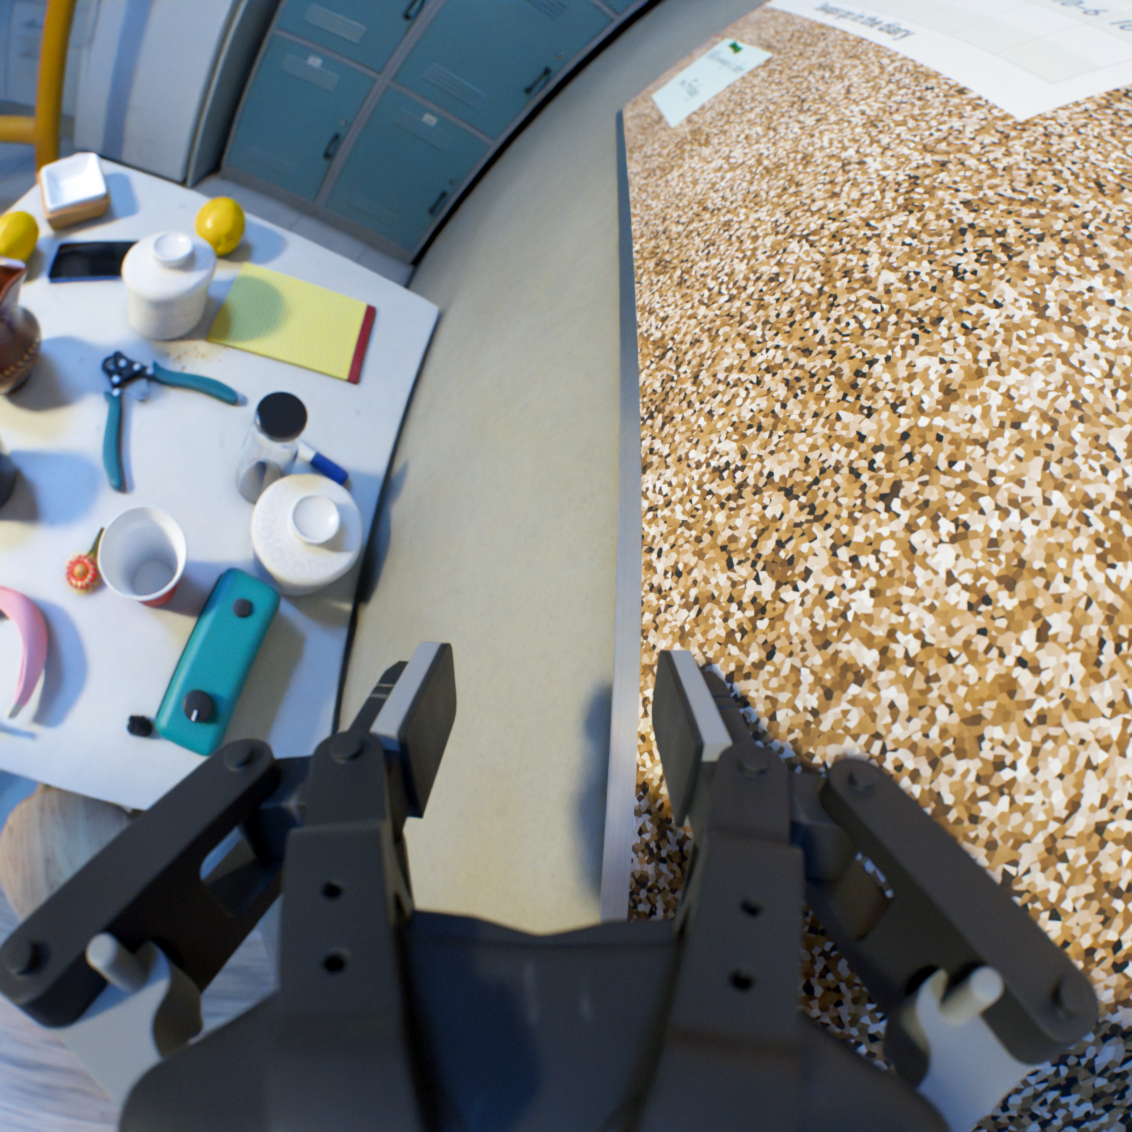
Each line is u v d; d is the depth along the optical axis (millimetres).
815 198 135
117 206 332
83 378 319
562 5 677
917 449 95
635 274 221
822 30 147
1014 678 67
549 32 760
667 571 150
